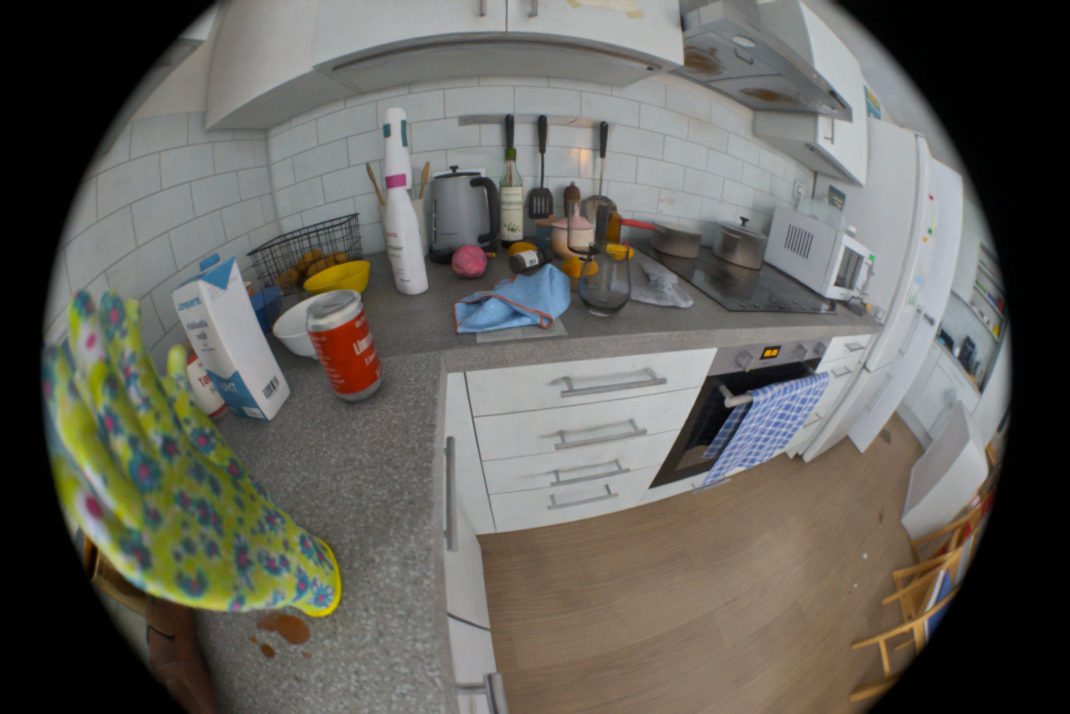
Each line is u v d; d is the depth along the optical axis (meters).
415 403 0.305
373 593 0.151
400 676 0.105
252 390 0.242
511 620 0.758
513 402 0.529
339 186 0.674
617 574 0.880
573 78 0.573
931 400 0.801
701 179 0.815
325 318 0.237
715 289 0.583
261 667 0.070
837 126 0.352
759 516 0.970
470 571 0.554
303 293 0.604
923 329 0.555
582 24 0.292
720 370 0.578
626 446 0.684
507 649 0.672
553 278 0.472
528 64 0.479
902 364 0.755
